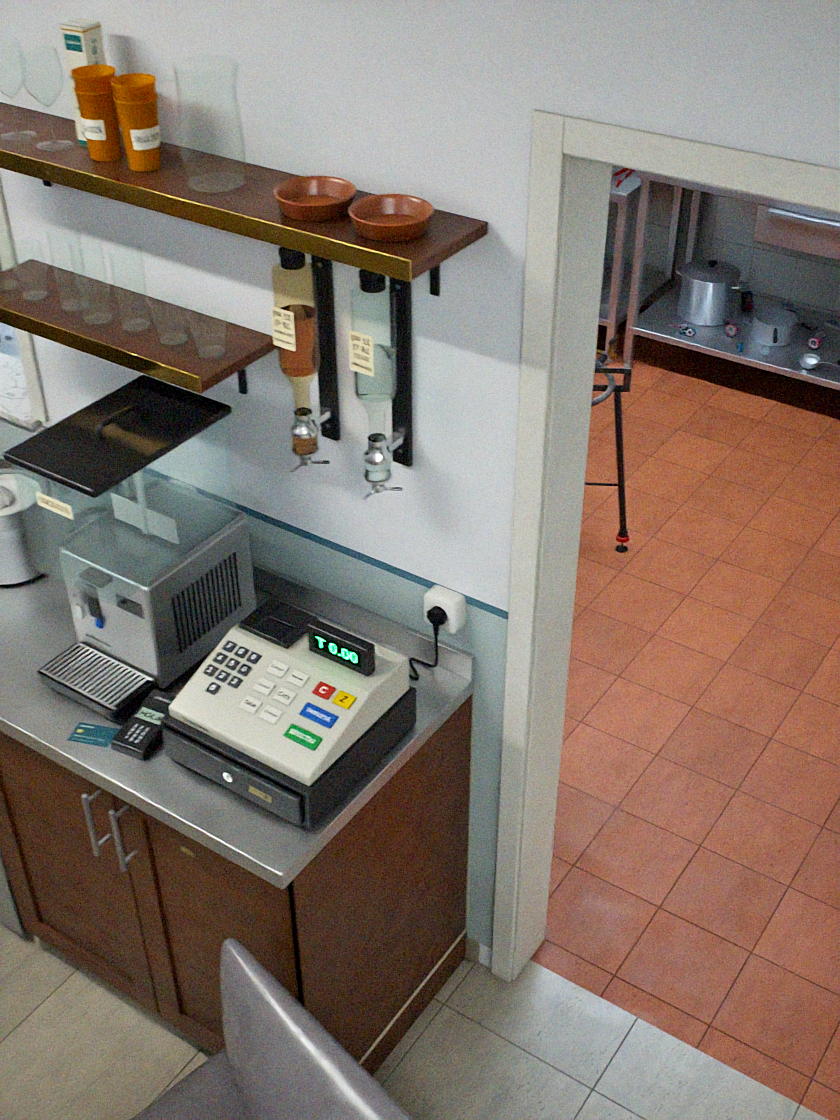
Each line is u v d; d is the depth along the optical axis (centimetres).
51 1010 308.7
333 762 232.2
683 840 350.8
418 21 196.1
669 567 450.6
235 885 243.7
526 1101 289.6
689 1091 291.5
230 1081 243.7
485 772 279.8
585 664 409.3
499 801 280.4
